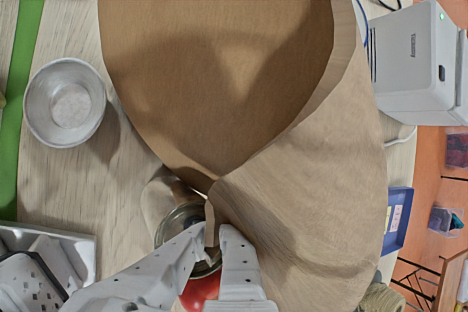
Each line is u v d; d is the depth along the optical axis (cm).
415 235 235.7
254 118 10.8
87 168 20.5
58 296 11.8
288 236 6.1
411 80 24.8
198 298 19.9
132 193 22.4
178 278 8.7
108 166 21.4
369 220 5.7
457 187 303.5
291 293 8.7
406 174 43.8
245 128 11.4
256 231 8.3
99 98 18.7
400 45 26.2
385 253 39.6
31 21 16.9
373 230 6.0
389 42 27.9
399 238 43.4
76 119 19.7
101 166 21.1
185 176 19.5
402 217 43.7
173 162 18.1
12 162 17.2
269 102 9.8
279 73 8.7
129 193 22.3
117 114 21.4
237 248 9.3
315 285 7.6
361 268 6.5
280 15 7.2
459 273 117.8
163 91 13.6
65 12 18.2
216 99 11.7
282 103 9.4
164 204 15.7
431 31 22.3
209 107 12.2
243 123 11.4
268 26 7.8
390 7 38.9
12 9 16.2
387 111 35.6
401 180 42.8
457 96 25.5
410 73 25.0
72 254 18.6
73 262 18.6
